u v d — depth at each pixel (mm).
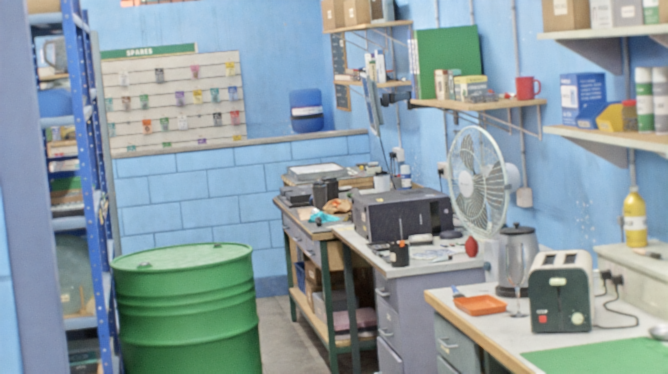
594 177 4237
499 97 4939
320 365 6380
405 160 7212
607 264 3671
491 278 4283
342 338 6006
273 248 8243
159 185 8062
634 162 3859
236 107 9704
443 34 5313
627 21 3353
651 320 3320
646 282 3400
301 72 9785
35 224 2200
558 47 4453
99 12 9460
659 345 3050
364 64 8149
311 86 9811
